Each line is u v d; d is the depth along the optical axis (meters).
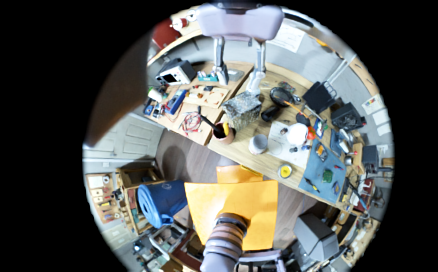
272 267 0.938
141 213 0.947
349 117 0.144
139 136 0.794
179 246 0.485
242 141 0.312
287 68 0.246
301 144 0.274
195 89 0.337
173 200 0.775
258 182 0.372
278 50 0.162
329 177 0.247
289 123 0.294
